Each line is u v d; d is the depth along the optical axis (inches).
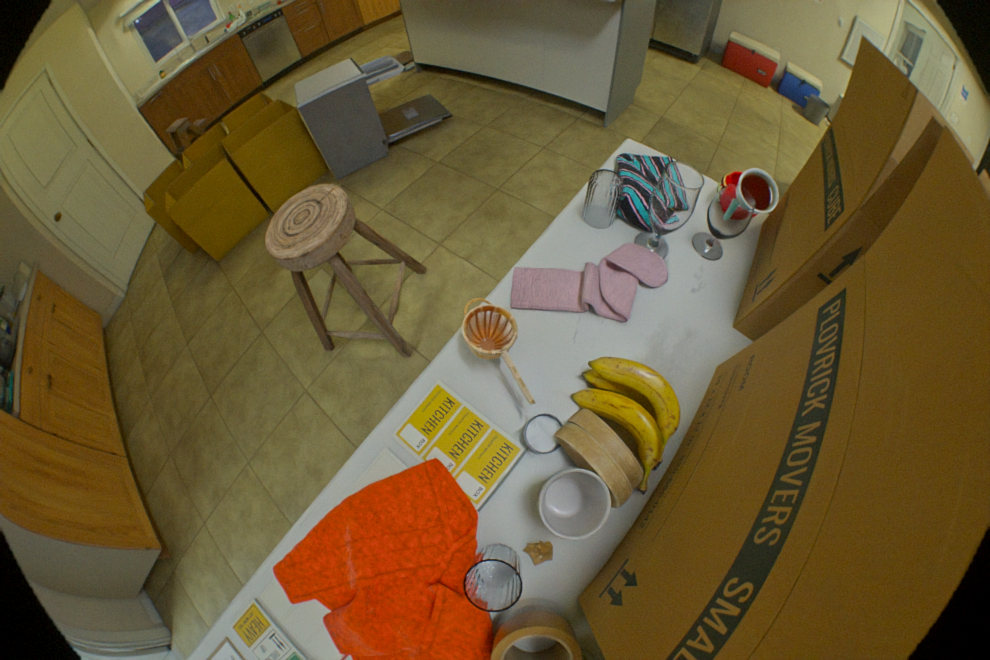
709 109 80.11
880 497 2.97
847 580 2.49
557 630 10.24
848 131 10.23
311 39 118.42
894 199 6.65
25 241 26.66
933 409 2.42
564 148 72.00
